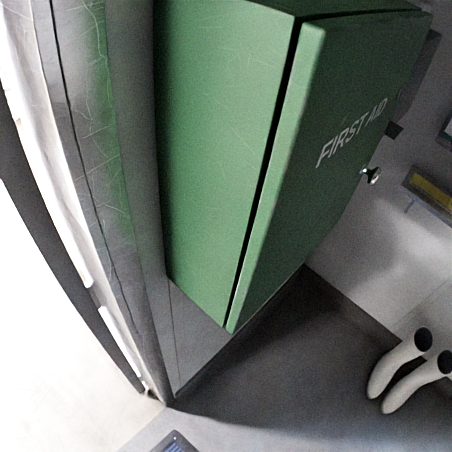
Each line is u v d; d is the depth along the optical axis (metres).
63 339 1.496
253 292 0.406
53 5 0.160
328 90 0.201
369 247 1.415
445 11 0.682
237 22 0.182
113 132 0.274
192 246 0.406
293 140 0.210
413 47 0.322
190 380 1.364
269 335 1.652
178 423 1.329
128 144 0.303
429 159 0.996
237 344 1.600
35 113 0.249
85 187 0.287
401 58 0.305
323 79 0.185
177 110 0.276
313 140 0.238
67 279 0.540
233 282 0.383
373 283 1.512
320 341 1.653
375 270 1.460
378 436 1.339
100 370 1.432
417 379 1.339
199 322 0.889
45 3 0.155
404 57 0.314
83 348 1.486
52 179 0.330
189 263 0.443
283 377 1.517
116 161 0.299
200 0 0.189
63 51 0.188
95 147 0.268
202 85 0.237
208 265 0.404
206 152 0.281
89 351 1.482
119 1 0.197
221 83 0.223
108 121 0.262
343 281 1.662
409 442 1.313
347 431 1.356
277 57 0.179
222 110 0.238
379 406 1.440
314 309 1.770
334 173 0.361
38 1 0.150
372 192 1.251
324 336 1.673
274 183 0.245
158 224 0.433
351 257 1.530
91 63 0.212
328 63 0.176
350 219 1.411
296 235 0.398
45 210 0.414
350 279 1.616
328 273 1.714
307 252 0.566
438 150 0.954
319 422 1.382
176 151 0.313
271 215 0.270
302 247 0.490
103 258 0.373
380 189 1.215
